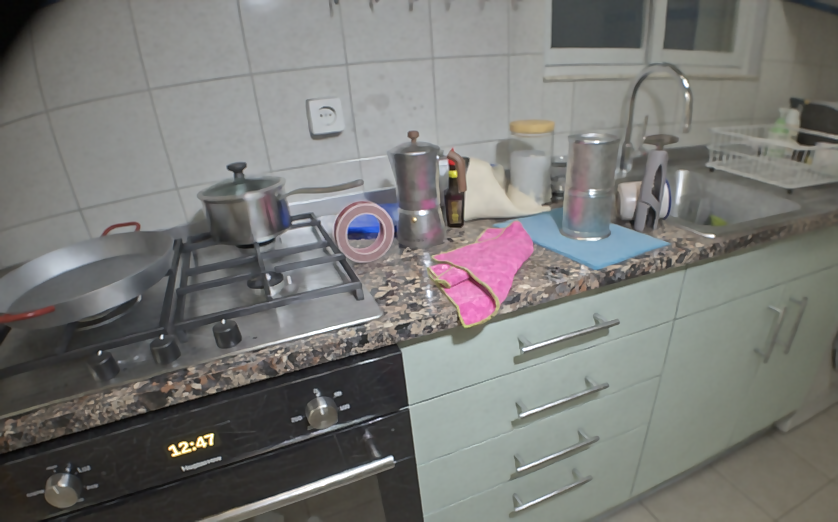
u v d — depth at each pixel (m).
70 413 0.511
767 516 1.357
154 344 0.569
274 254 0.812
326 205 1.087
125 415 0.543
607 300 0.848
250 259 0.798
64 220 0.876
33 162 0.801
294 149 1.013
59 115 0.785
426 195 0.841
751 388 1.283
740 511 1.383
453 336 0.738
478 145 1.190
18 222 0.835
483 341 0.769
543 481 1.048
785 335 1.226
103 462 0.545
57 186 0.842
